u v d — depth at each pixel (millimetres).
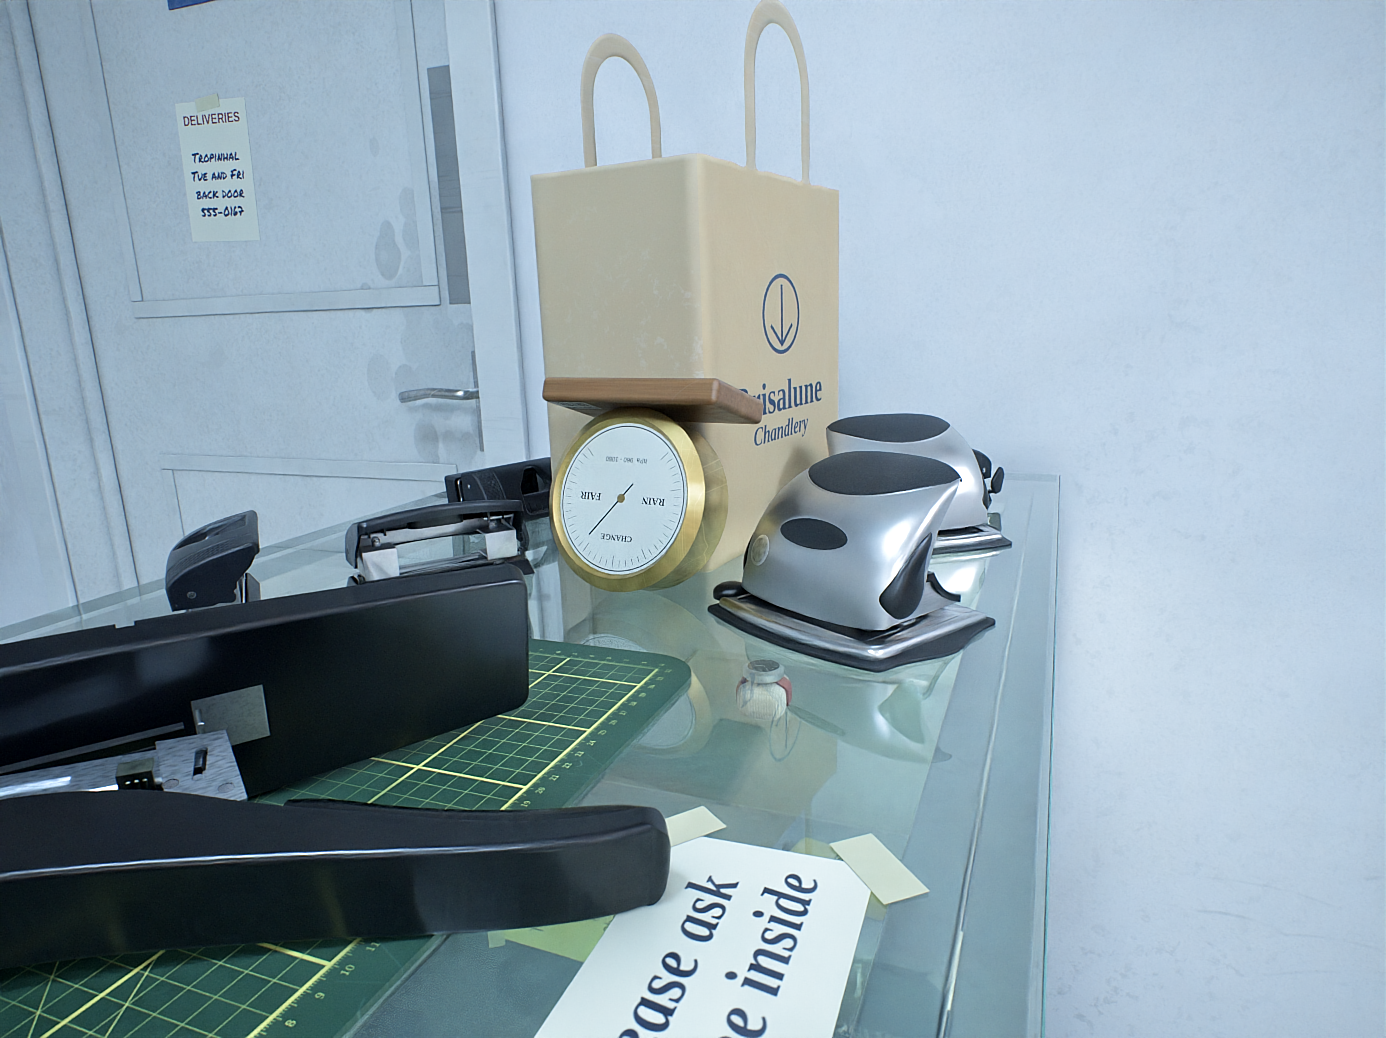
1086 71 869
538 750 365
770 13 623
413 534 621
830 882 278
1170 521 934
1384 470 854
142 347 1583
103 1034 225
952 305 964
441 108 1254
